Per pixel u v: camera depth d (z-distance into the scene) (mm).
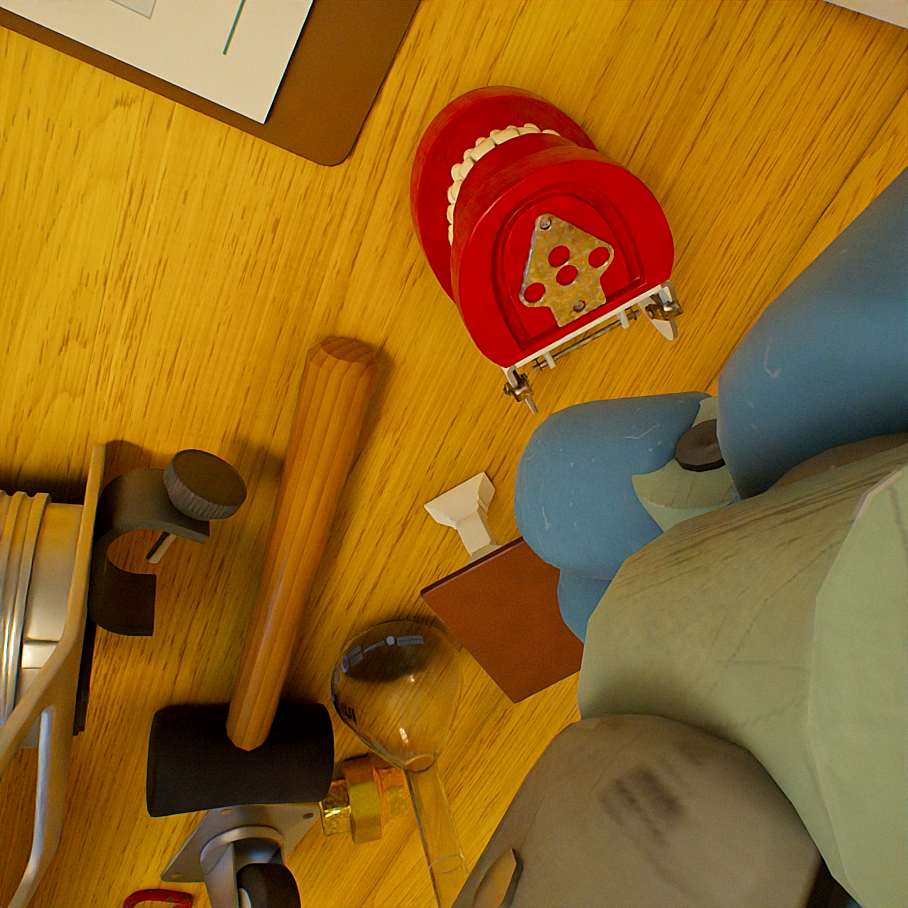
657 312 305
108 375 320
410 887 606
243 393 342
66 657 240
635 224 268
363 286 326
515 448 404
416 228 310
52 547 288
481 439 394
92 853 522
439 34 276
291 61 266
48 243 283
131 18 244
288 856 594
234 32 254
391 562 430
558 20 284
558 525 62
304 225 304
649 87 308
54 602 279
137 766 479
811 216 366
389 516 409
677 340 390
